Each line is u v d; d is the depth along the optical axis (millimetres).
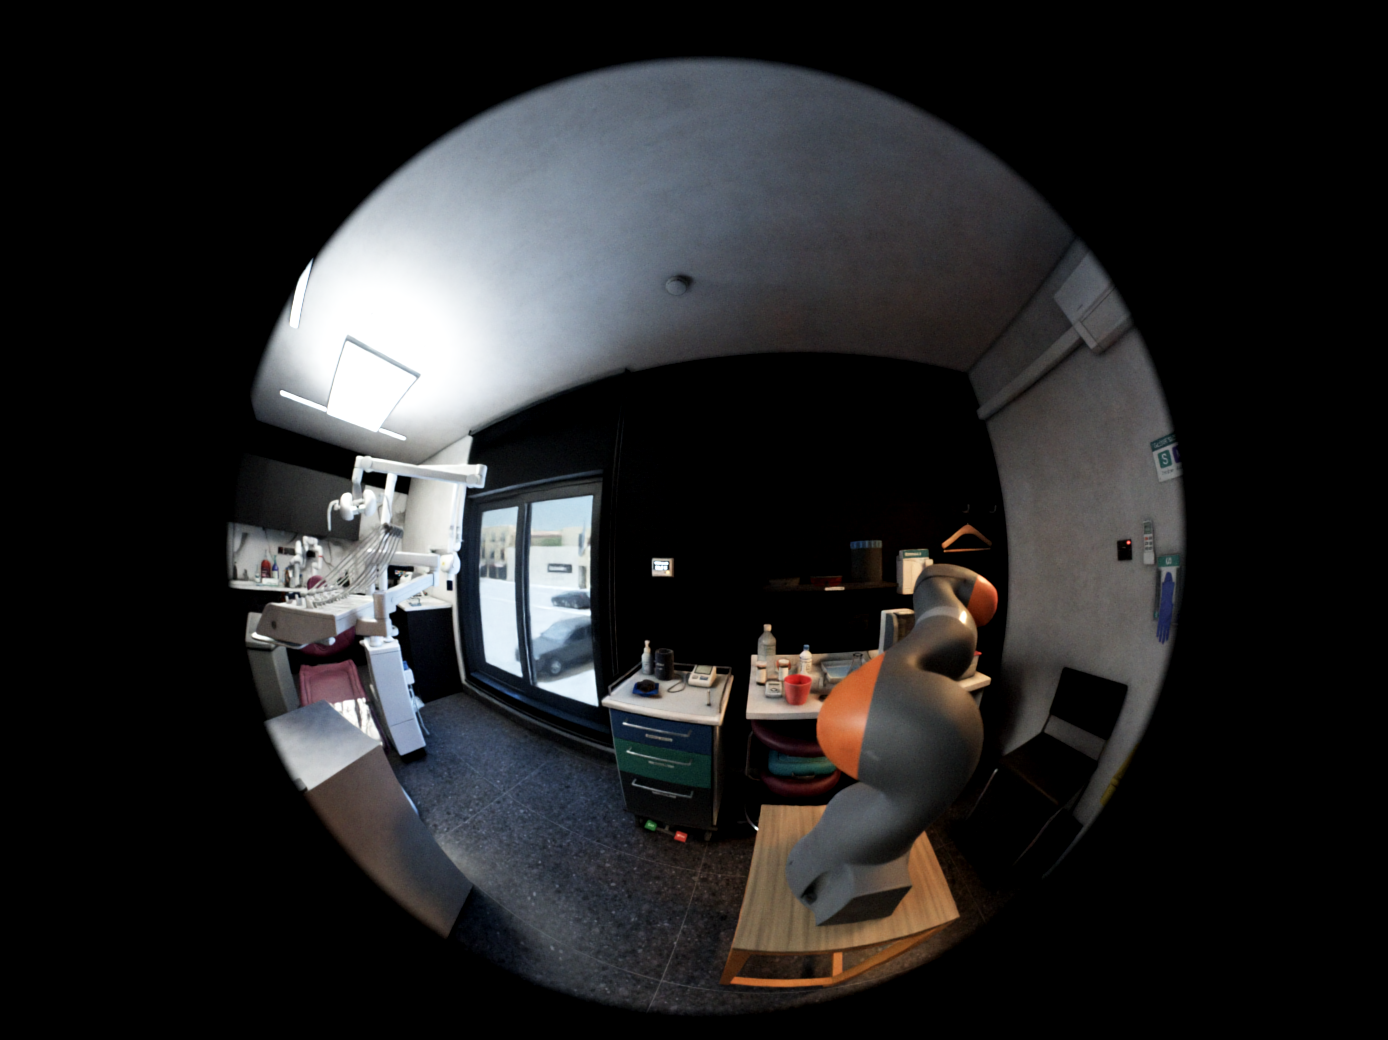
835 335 1190
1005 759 395
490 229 358
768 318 1140
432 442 1951
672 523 1444
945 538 1124
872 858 137
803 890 157
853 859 150
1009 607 941
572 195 360
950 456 1144
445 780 658
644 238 644
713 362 1500
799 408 1363
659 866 590
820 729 280
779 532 1326
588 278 810
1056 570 587
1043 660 572
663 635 1395
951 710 167
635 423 1561
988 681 606
